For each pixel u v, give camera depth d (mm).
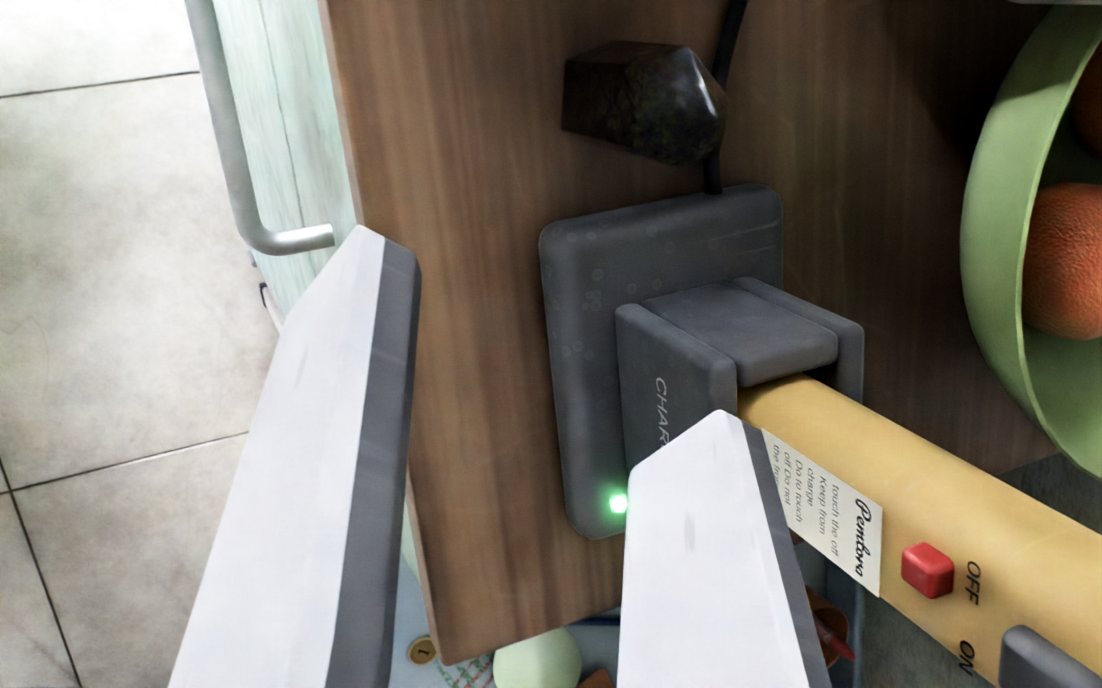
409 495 348
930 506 219
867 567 240
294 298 628
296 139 438
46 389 1016
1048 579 192
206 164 1006
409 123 297
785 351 276
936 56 367
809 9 339
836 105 357
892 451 240
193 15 354
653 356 299
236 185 379
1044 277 370
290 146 464
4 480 1029
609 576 387
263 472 96
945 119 379
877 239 385
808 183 363
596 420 333
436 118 300
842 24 346
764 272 341
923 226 392
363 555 78
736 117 342
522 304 332
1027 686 190
